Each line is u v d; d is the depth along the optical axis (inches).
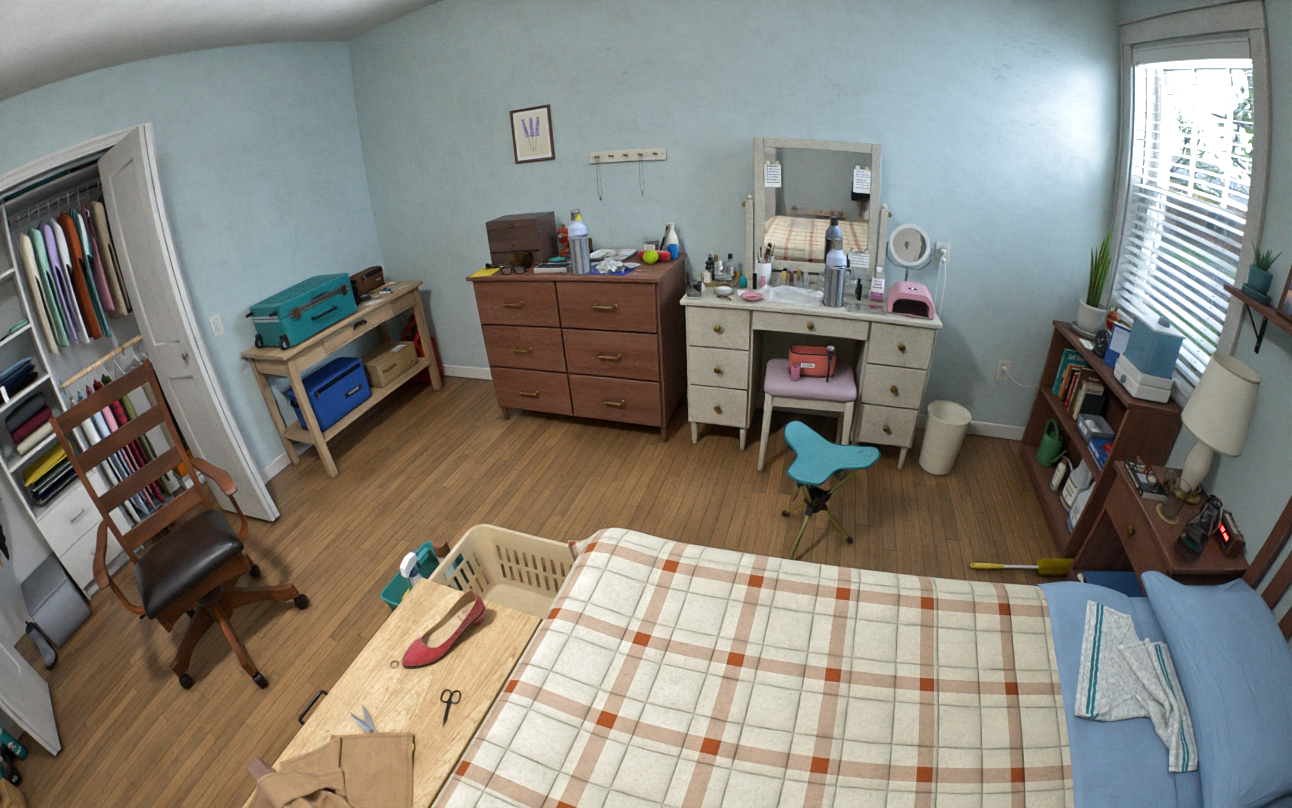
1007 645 31.37
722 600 39.95
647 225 97.73
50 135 34.70
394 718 35.51
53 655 44.70
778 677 33.41
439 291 123.05
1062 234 68.93
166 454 55.01
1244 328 30.66
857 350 91.33
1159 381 44.84
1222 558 28.66
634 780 27.47
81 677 44.52
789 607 38.50
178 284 59.74
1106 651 27.40
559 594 41.82
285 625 63.37
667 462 95.92
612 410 100.16
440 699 37.39
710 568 42.69
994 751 24.40
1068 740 22.85
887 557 70.28
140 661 51.65
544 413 114.71
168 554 48.51
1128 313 64.17
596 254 100.10
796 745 28.50
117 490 47.74
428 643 42.38
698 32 74.52
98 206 53.81
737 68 76.22
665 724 31.03
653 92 83.19
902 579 39.20
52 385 54.52
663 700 32.72
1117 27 43.35
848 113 74.15
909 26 61.66
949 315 85.69
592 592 41.05
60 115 35.08
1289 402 22.52
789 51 71.61
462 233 112.11
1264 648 15.95
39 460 55.42
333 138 98.66
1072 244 68.87
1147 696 22.52
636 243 100.47
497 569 70.88
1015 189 69.09
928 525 74.71
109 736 37.76
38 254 43.48
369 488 93.73
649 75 81.59
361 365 105.48
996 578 62.75
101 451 45.81
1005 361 85.12
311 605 67.34
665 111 84.54
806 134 78.75
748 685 33.14
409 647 41.20
